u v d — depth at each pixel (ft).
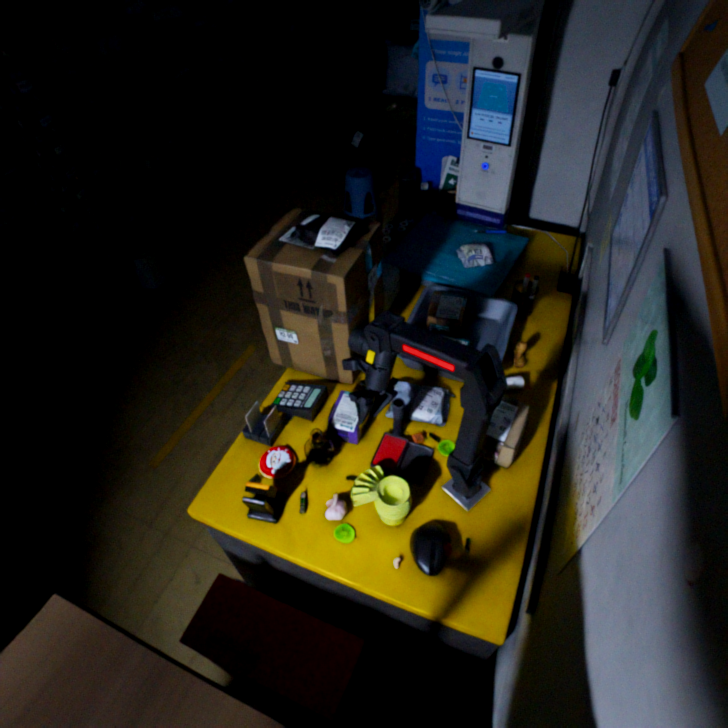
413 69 14.156
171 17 9.092
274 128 14.756
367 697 4.870
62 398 7.987
